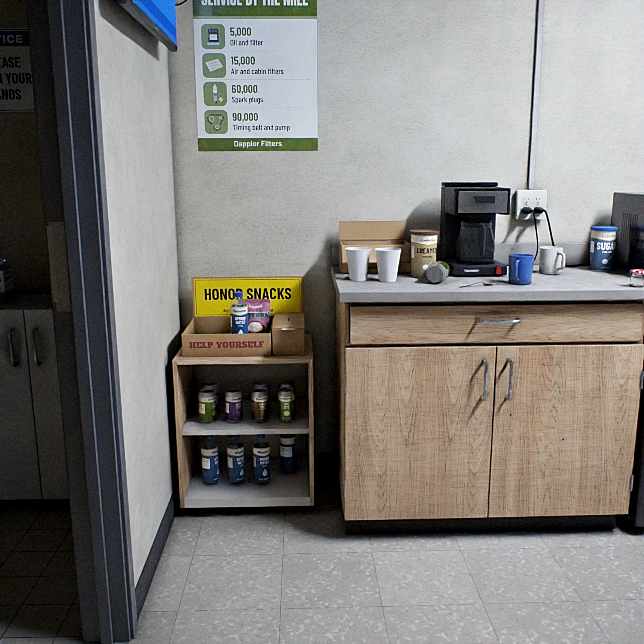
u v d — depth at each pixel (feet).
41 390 8.325
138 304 6.869
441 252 8.766
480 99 8.770
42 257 9.024
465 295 7.265
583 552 7.768
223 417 8.820
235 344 8.210
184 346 8.196
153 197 7.625
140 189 7.006
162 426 7.978
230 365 9.391
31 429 8.427
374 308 7.378
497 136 8.875
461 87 8.731
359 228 8.889
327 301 9.269
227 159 8.832
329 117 8.760
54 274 5.570
